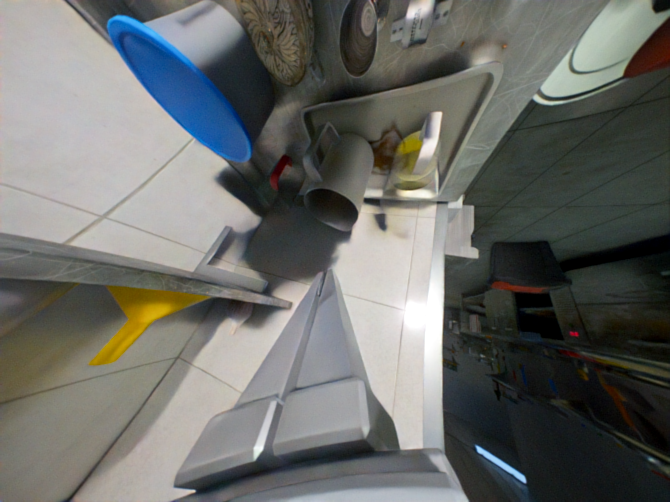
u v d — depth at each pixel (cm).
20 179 27.7
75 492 40.6
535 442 255.1
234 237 54.9
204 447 5.3
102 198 32.3
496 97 26.9
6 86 27.1
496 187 122.8
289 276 49.9
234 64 26.5
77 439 37.4
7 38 27.3
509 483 293.8
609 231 138.8
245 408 5.6
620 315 138.9
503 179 116.7
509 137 96.1
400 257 44.1
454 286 343.2
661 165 100.0
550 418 238.1
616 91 80.3
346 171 31.4
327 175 30.8
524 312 214.9
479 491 249.0
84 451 38.7
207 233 47.2
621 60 51.1
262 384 6.6
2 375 30.1
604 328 144.6
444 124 30.5
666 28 41.4
